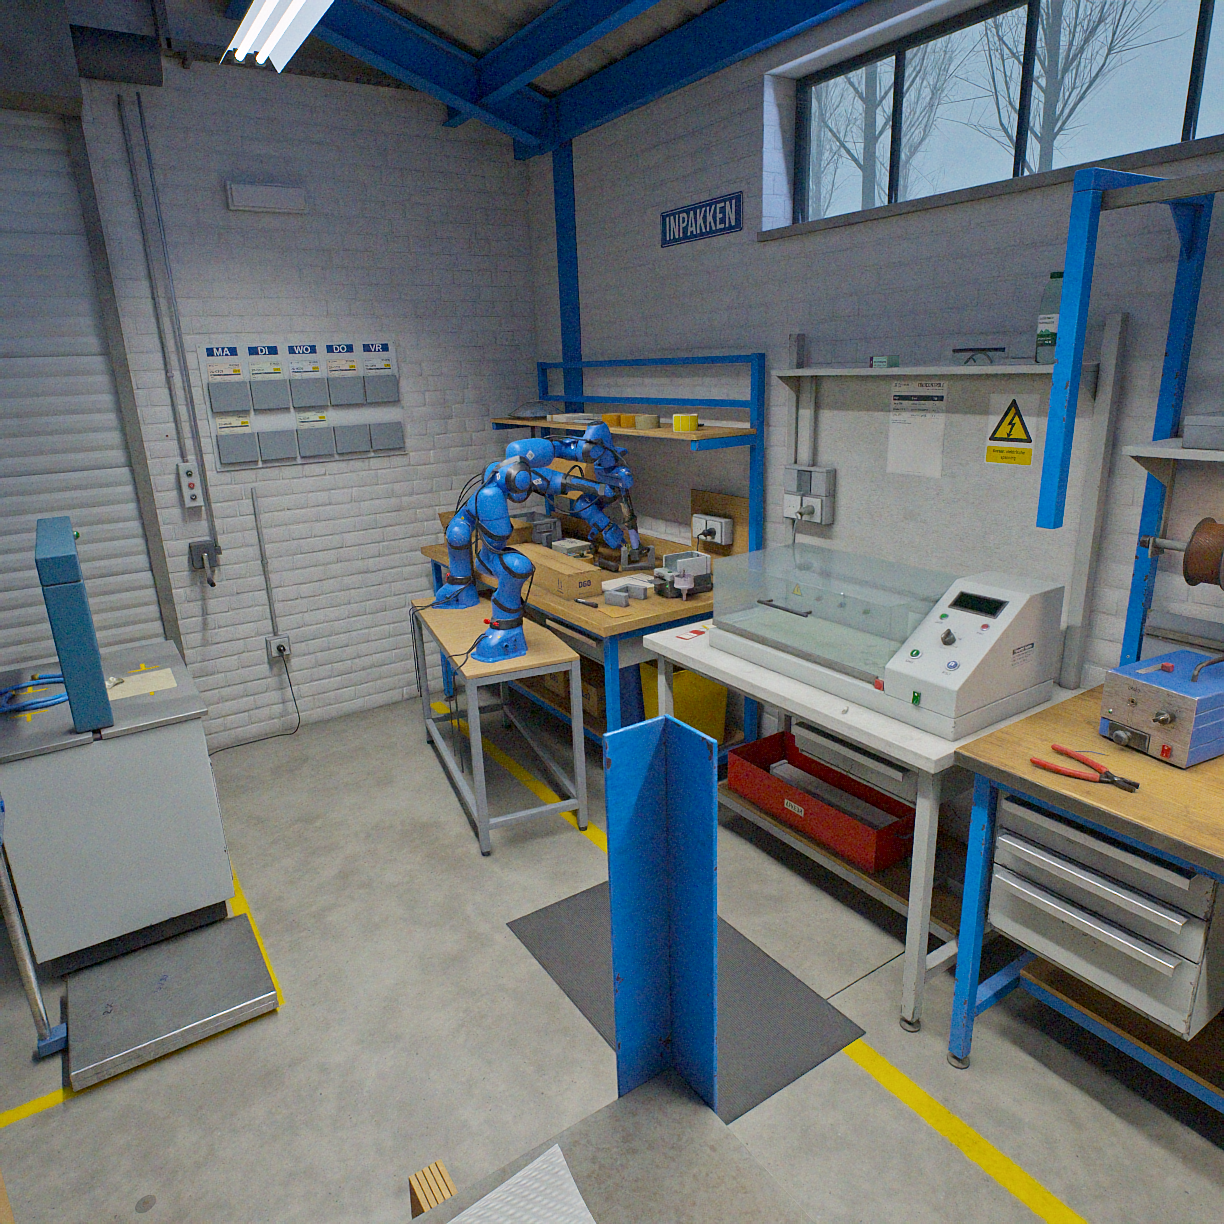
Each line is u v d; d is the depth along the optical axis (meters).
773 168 3.073
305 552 4.217
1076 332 1.712
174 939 2.649
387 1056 2.266
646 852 0.435
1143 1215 1.777
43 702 2.658
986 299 2.427
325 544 4.263
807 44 2.780
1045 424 2.288
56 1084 2.219
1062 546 2.312
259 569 4.114
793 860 3.069
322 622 4.344
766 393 3.243
